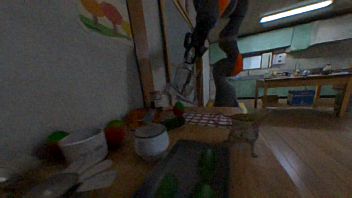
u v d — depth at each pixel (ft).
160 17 3.232
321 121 6.597
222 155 0.854
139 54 2.368
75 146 0.812
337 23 9.902
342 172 3.362
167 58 3.433
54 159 1.064
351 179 3.131
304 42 11.198
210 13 1.477
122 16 1.995
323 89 11.099
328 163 3.724
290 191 0.575
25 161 0.767
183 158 0.891
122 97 2.018
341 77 6.391
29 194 0.517
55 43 1.198
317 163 3.769
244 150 0.920
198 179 0.692
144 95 2.535
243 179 0.668
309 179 3.261
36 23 1.073
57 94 1.217
